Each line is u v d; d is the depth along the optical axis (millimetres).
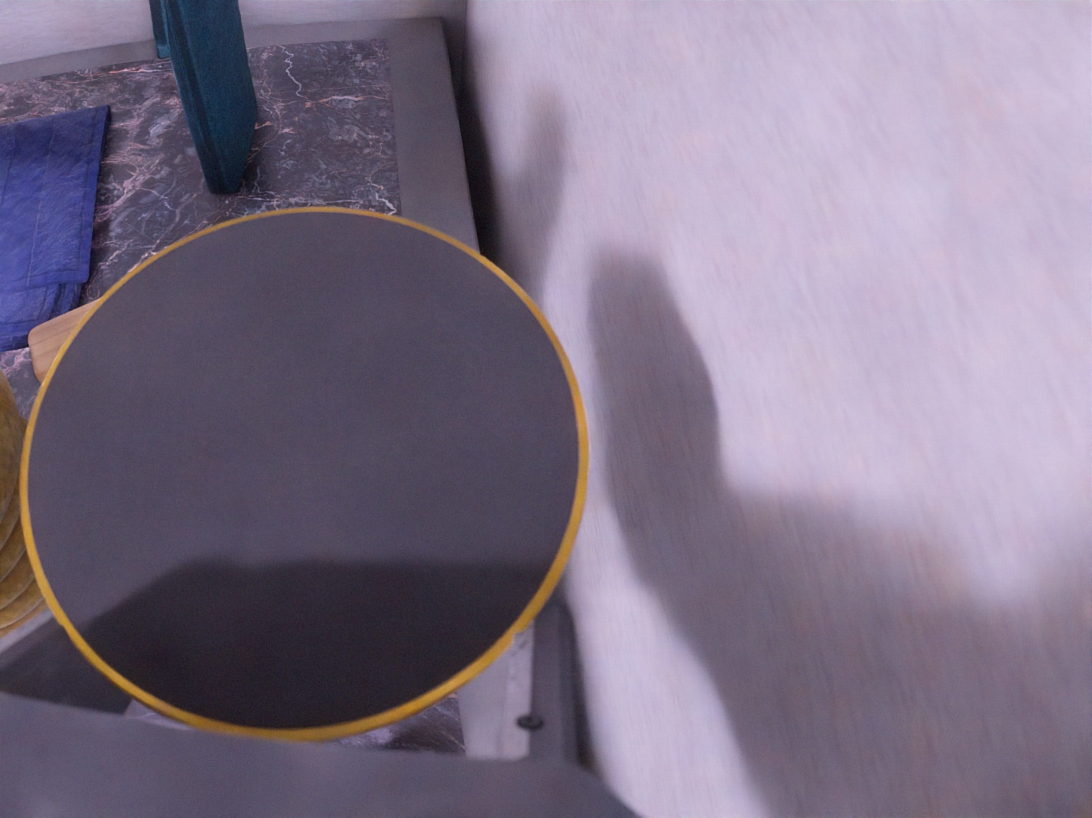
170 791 56
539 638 113
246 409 125
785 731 163
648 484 247
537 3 331
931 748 110
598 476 309
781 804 165
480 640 113
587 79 268
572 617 384
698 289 193
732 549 186
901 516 118
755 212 158
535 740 84
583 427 133
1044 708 86
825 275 134
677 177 198
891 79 107
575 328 324
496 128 475
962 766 102
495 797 59
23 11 462
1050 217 81
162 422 122
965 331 99
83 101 478
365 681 108
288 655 108
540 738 85
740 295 170
